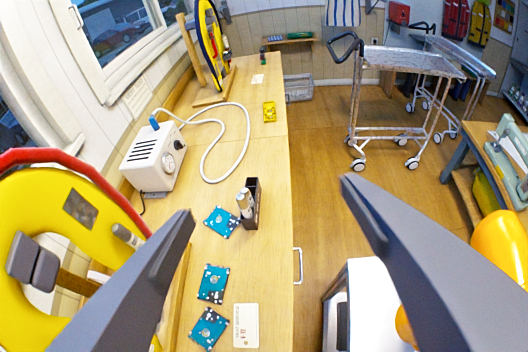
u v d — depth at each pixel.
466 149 1.072
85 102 0.538
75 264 0.457
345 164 1.748
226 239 0.579
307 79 2.538
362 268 0.507
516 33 0.920
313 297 1.169
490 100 1.932
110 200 0.342
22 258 0.134
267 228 0.579
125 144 0.752
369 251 1.266
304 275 1.269
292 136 2.072
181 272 0.506
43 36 0.312
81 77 0.505
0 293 0.091
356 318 0.429
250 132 0.841
